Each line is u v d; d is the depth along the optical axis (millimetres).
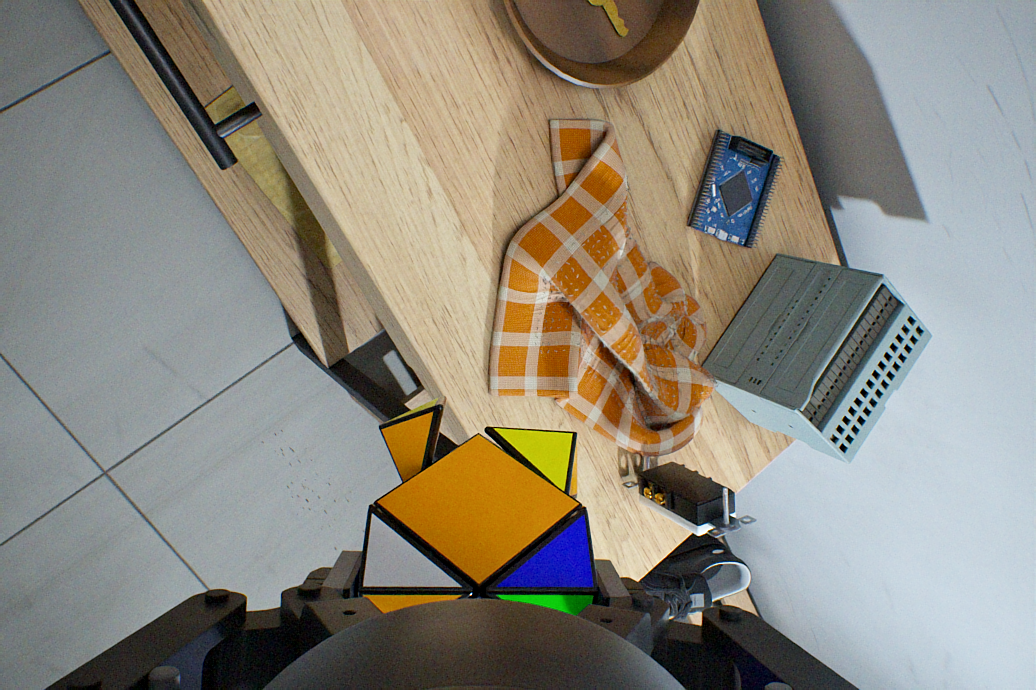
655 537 695
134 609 1325
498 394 589
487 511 234
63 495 1240
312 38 485
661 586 1196
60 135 1137
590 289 561
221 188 1065
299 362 1358
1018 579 820
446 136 535
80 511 1256
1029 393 665
